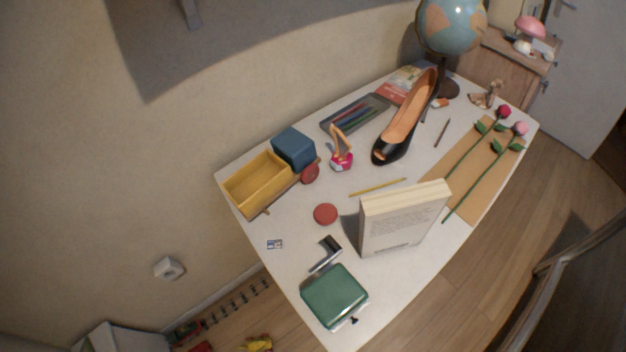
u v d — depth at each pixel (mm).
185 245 628
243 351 811
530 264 893
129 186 403
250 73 454
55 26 129
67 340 379
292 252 409
